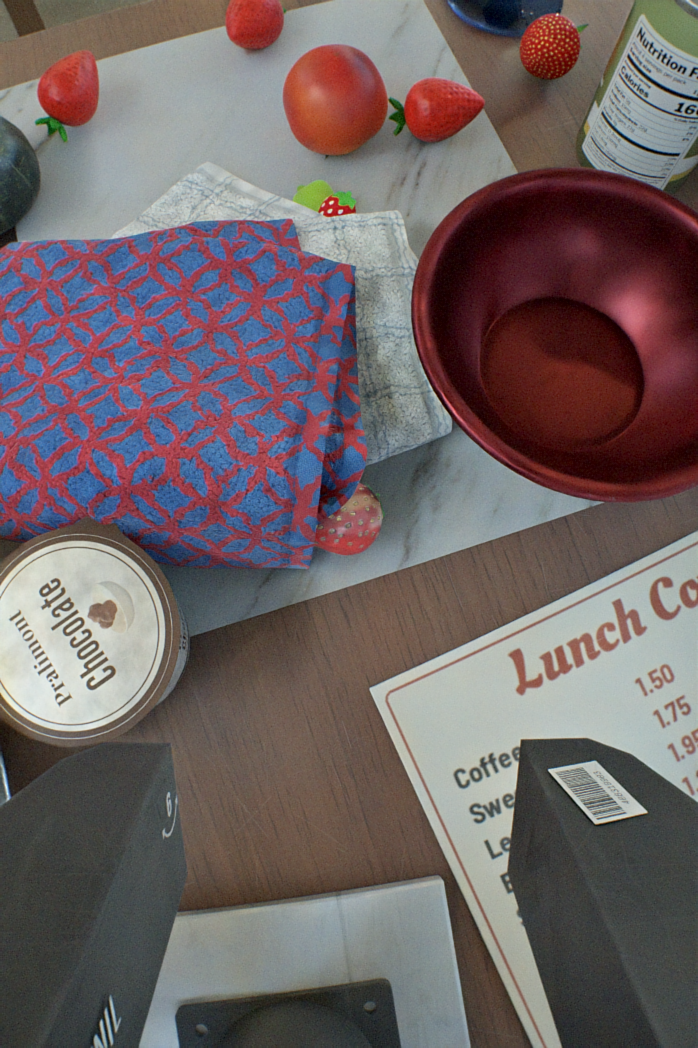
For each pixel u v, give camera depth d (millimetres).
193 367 264
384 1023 248
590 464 305
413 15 382
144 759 92
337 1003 250
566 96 367
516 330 327
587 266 324
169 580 302
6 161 310
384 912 262
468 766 282
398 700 289
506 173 353
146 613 242
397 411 299
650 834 74
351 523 275
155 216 333
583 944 67
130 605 242
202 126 361
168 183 352
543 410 318
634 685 289
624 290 323
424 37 377
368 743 287
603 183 290
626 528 308
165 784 92
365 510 278
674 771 280
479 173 353
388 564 304
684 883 66
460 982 263
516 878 95
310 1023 233
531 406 318
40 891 66
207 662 295
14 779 283
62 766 90
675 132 287
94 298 277
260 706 290
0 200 315
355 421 270
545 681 290
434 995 254
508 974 262
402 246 315
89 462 240
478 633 297
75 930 61
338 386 279
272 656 295
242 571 303
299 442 247
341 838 278
